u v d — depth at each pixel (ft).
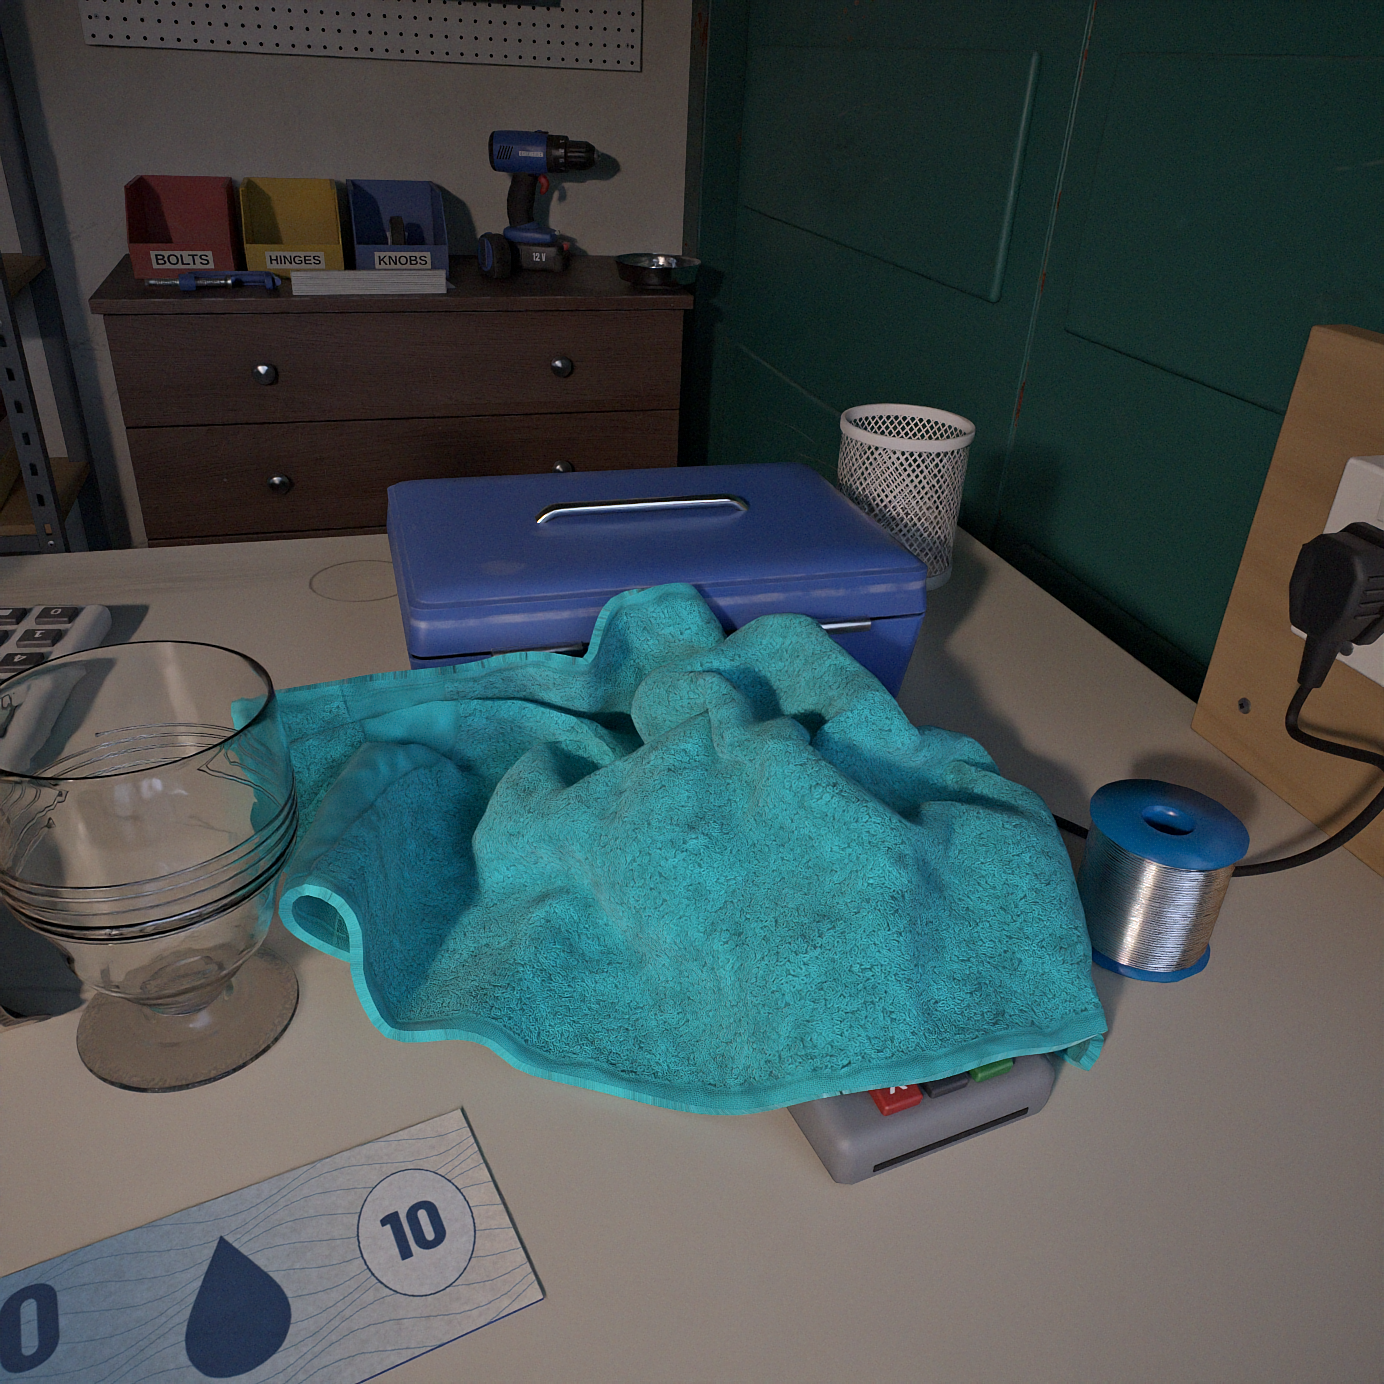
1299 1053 1.271
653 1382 0.923
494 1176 1.085
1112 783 1.417
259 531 6.209
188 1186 1.060
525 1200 1.064
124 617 2.076
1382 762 1.304
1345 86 2.779
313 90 6.444
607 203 7.177
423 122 6.675
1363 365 1.507
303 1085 1.168
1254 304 3.120
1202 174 3.257
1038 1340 0.969
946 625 2.209
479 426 6.273
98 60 6.103
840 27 5.457
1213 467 3.391
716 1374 0.931
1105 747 1.834
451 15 6.394
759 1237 1.041
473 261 6.870
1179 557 3.569
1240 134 3.109
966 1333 0.971
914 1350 0.956
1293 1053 1.271
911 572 1.784
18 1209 1.032
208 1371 0.911
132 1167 1.075
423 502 1.900
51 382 6.671
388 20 6.321
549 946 1.298
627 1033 1.229
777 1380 0.929
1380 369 1.483
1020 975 1.211
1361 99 2.741
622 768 1.412
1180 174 3.340
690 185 7.141
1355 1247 1.061
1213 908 1.330
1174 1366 0.955
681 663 1.555
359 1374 0.915
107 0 5.932
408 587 1.644
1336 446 1.561
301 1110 1.141
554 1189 1.075
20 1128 1.107
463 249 7.068
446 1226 1.033
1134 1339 0.973
